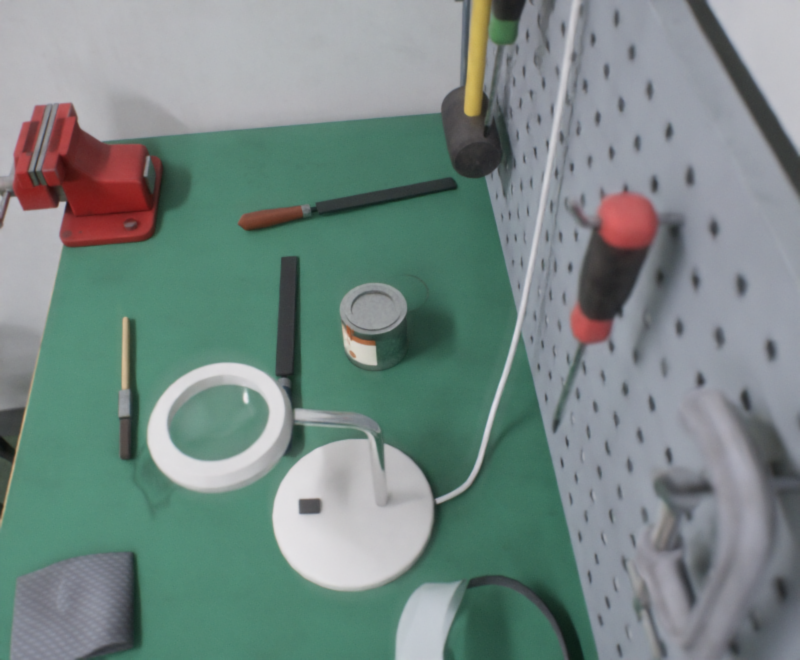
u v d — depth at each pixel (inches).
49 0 46.70
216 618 32.67
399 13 49.03
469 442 37.17
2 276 62.56
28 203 45.52
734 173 15.38
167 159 50.18
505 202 39.28
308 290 43.18
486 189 47.43
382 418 38.13
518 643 31.62
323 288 43.22
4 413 75.24
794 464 14.11
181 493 36.14
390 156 49.55
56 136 43.99
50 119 44.92
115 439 37.98
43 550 34.74
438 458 36.72
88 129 53.35
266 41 49.69
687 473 16.35
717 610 14.26
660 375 20.27
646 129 19.75
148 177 45.80
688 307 18.14
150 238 46.02
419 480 35.49
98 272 44.56
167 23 48.31
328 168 49.09
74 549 34.71
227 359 40.59
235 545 34.54
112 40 48.84
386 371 39.77
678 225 18.30
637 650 24.24
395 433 37.61
